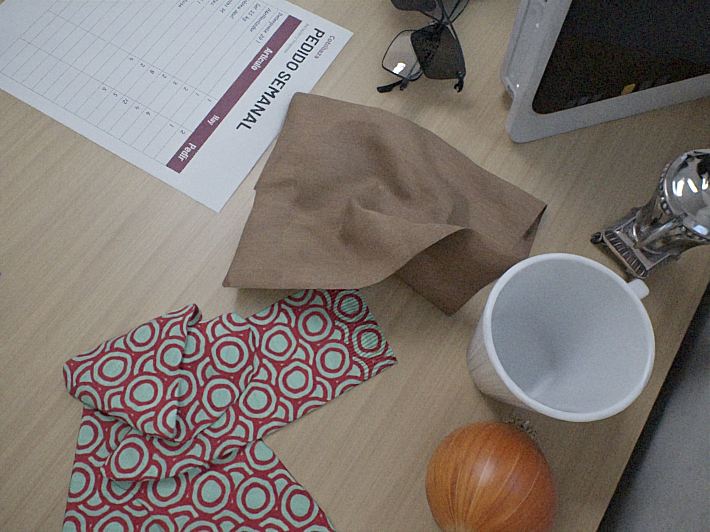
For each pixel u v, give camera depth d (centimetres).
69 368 33.0
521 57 36.6
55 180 39.2
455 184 38.3
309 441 33.0
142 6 44.9
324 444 33.0
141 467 31.2
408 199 36.7
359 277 32.6
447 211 35.9
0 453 32.6
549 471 27.1
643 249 34.8
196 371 33.3
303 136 37.8
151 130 40.7
